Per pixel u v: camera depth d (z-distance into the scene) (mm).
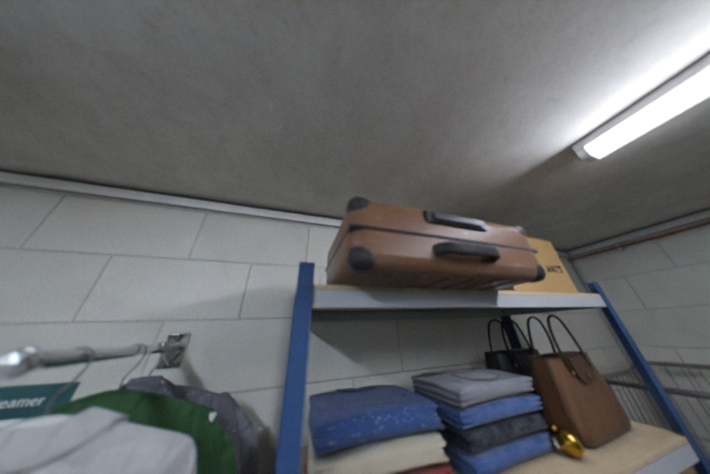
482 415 506
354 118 557
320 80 470
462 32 404
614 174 816
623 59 457
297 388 326
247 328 703
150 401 428
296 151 649
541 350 1105
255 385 641
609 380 847
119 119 533
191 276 719
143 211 763
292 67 445
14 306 550
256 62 434
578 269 1591
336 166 715
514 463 477
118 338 588
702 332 1084
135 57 418
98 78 449
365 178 777
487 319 1078
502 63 454
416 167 735
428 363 861
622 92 523
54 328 555
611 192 929
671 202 1032
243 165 693
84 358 334
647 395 1171
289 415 308
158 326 628
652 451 516
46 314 562
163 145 610
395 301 462
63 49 402
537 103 540
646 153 719
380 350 819
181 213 806
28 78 444
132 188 775
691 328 1115
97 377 541
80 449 283
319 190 831
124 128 556
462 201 946
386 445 409
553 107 552
